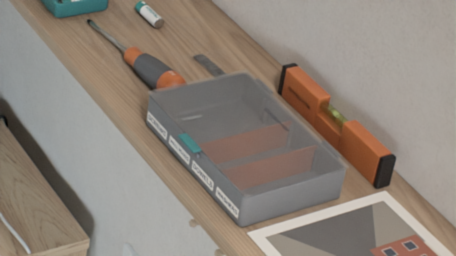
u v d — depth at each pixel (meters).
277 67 1.543
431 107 1.323
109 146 2.034
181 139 1.317
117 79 1.473
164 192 1.900
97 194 2.116
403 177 1.390
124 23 1.580
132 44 1.542
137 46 1.539
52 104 2.202
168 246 1.927
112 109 1.425
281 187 1.277
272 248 1.257
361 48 1.406
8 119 2.404
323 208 1.323
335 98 1.469
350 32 1.417
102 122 2.038
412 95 1.346
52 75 2.175
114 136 2.010
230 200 1.280
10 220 2.076
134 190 1.989
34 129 2.300
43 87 2.221
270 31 1.557
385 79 1.380
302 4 1.486
